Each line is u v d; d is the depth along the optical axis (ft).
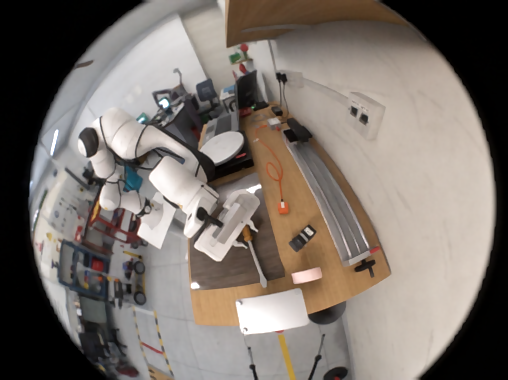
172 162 0.842
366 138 0.745
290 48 1.069
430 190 0.385
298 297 0.750
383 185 0.835
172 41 3.282
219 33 4.344
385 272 0.817
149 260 4.250
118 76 3.114
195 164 1.137
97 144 0.566
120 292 2.481
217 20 3.228
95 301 2.163
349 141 1.105
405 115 0.393
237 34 0.633
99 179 7.575
